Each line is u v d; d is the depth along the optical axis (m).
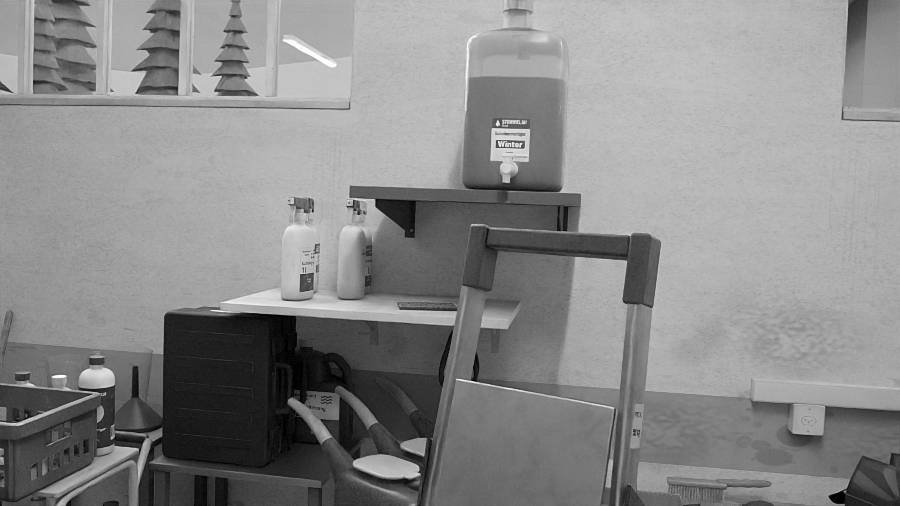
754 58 2.156
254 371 2.048
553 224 2.272
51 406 1.867
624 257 1.418
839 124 2.128
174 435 2.096
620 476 1.333
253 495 2.471
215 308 2.243
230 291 2.449
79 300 2.540
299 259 2.081
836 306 2.152
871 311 2.138
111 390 1.919
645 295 1.378
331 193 2.379
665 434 2.248
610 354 2.263
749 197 2.177
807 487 2.189
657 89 2.204
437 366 2.350
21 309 2.578
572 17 2.233
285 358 2.166
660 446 2.252
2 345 2.537
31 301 2.570
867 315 2.140
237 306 1.999
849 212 2.135
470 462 1.482
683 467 2.244
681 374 2.232
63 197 2.531
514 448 1.440
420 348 2.356
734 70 2.167
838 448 2.170
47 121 2.528
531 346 2.300
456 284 2.328
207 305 2.465
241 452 2.066
